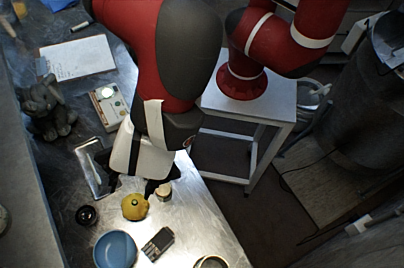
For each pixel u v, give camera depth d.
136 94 0.391
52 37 1.314
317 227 1.788
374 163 1.440
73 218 0.927
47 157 1.026
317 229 1.805
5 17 1.210
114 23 0.356
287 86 1.192
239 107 1.132
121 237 0.887
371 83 1.183
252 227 1.797
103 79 1.206
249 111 1.125
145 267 0.865
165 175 0.499
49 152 1.036
